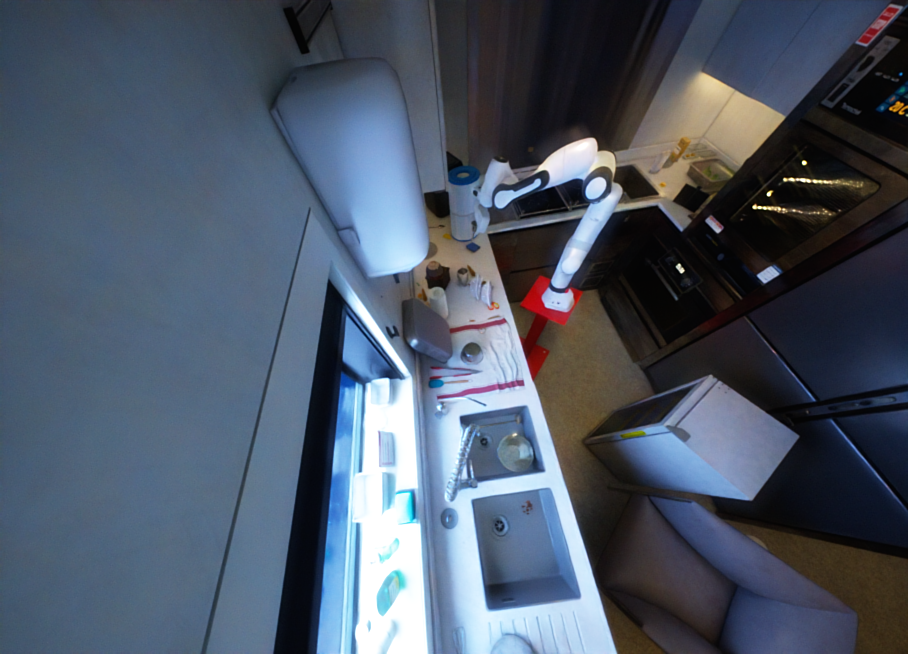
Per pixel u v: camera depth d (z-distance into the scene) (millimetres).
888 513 902
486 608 803
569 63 1364
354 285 526
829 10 982
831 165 1082
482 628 783
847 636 826
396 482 836
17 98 115
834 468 1025
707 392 1119
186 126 199
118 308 142
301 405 292
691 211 1567
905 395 831
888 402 868
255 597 197
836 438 1007
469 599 818
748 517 1390
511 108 1511
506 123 1577
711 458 992
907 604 1320
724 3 1236
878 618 1308
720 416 1060
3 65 112
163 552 145
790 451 1162
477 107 1485
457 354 1248
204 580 164
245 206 251
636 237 1878
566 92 1476
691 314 1543
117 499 130
